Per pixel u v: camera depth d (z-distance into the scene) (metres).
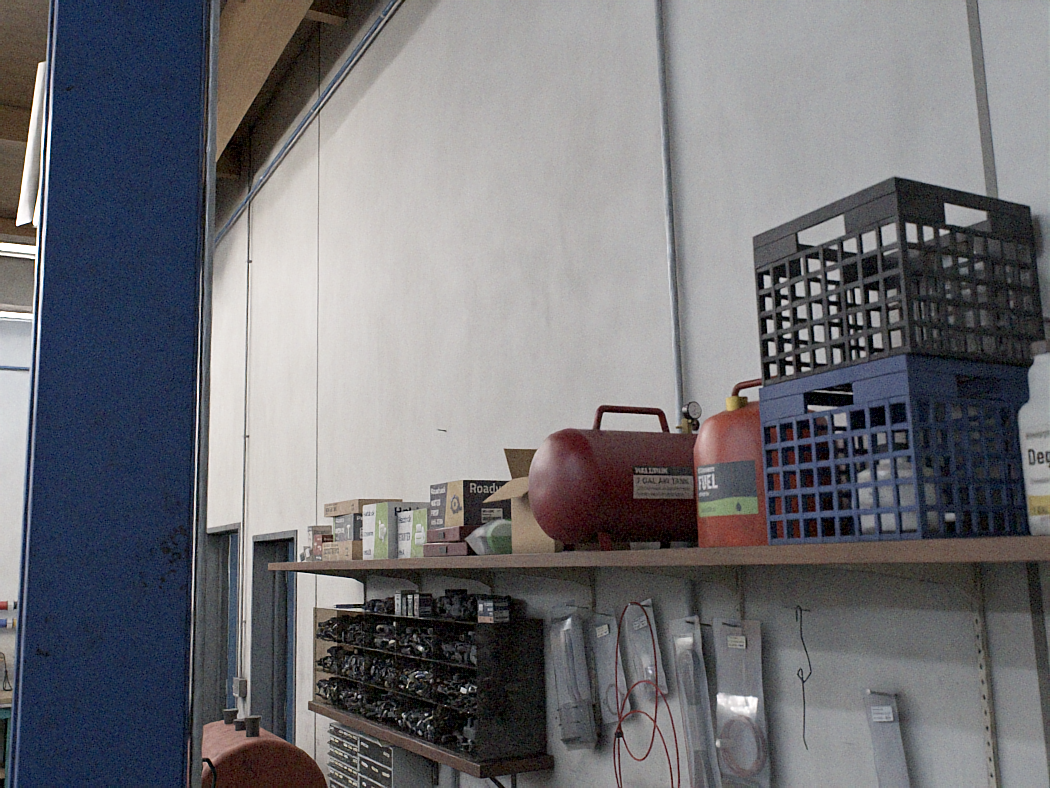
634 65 2.861
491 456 3.521
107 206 1.853
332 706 4.215
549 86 3.296
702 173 2.560
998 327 1.754
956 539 1.370
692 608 2.471
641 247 2.782
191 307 1.898
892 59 2.035
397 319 4.393
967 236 1.629
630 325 2.808
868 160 2.077
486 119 3.706
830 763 2.079
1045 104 1.733
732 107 2.470
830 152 2.172
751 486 1.886
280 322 6.123
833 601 2.096
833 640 2.090
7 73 6.224
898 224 1.551
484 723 3.144
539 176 3.323
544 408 3.210
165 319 1.871
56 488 1.739
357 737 4.284
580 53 3.131
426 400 4.060
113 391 1.808
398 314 4.386
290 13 4.672
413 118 4.355
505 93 3.579
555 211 3.216
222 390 7.481
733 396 1.979
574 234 3.104
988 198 1.666
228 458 7.180
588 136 3.062
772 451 1.885
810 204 2.217
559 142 3.217
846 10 2.154
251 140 7.082
